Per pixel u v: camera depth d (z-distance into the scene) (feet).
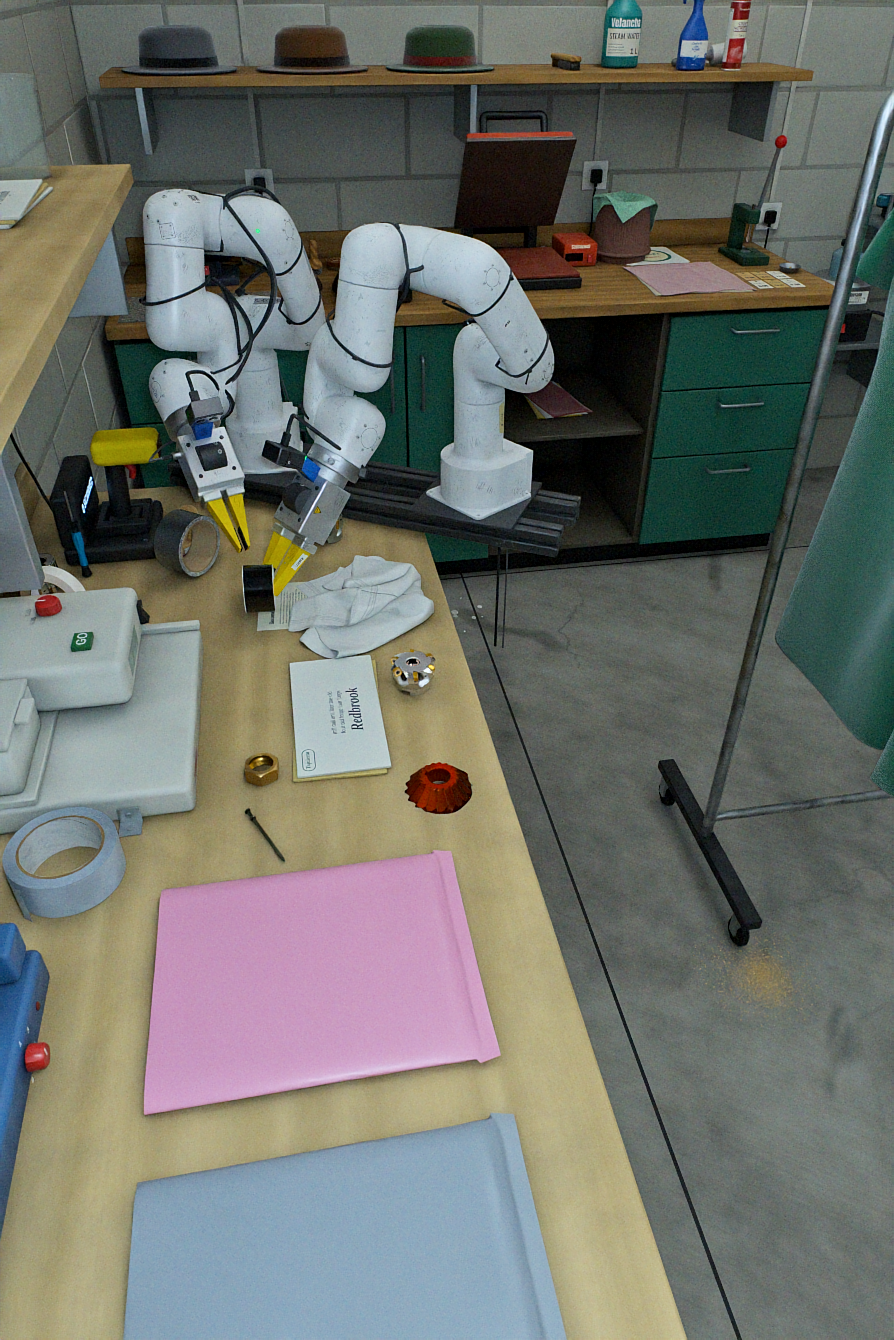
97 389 7.743
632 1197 2.353
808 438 4.928
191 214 4.075
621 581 10.326
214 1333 2.069
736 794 7.672
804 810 7.531
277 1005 2.724
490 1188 2.316
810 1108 5.560
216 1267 2.175
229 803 3.449
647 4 9.096
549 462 11.845
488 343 4.465
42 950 2.929
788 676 8.958
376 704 3.876
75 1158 2.420
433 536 9.829
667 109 9.686
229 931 2.931
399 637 4.310
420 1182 2.330
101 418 7.778
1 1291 2.177
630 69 8.795
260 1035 2.647
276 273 4.424
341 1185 2.321
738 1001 6.133
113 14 8.393
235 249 4.331
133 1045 2.674
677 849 7.188
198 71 8.016
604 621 9.691
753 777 7.835
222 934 2.922
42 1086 2.575
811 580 6.285
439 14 8.837
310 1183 2.324
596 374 10.994
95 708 3.678
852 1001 6.139
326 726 3.762
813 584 6.267
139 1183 2.338
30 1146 2.444
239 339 4.497
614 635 9.489
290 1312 2.103
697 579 10.371
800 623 6.473
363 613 4.320
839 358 11.759
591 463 11.526
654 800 7.610
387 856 3.249
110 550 4.774
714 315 8.930
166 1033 2.649
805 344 9.281
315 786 3.523
